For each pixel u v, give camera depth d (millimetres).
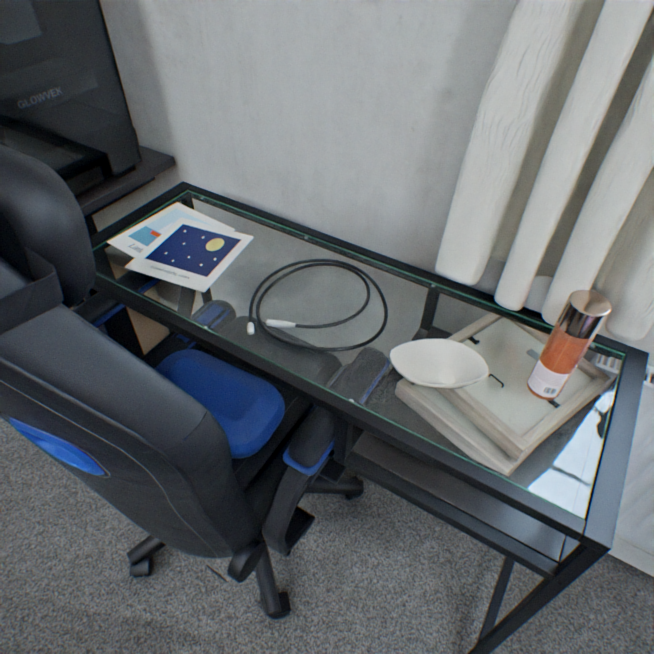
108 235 980
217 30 962
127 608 1176
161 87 1136
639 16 487
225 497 648
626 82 598
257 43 933
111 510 1344
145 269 904
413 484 752
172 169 1297
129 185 1146
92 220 1131
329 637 1140
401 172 938
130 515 762
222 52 988
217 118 1103
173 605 1182
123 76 1181
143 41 1080
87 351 412
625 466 637
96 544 1280
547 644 1137
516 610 794
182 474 487
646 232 657
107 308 975
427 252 1020
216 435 493
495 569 1251
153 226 1004
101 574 1228
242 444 912
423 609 1184
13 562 1245
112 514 1336
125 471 491
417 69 805
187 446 469
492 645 919
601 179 588
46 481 1401
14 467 1430
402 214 995
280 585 1217
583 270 661
